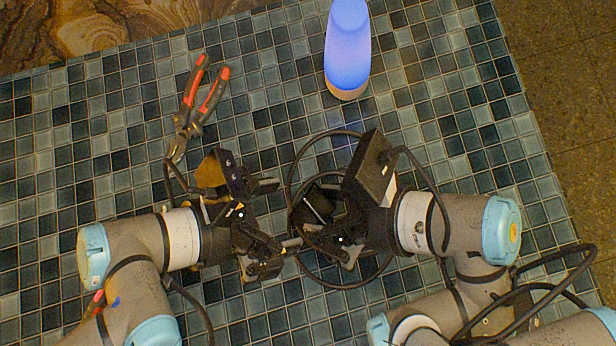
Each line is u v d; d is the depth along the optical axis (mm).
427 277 973
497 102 1074
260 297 973
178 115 1063
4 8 1014
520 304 929
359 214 809
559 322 530
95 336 660
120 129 1086
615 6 2153
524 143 1045
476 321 674
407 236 750
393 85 1094
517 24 2147
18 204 1044
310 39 1134
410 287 969
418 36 1127
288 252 847
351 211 834
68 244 1017
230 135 1073
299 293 973
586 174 1948
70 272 1000
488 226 675
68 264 1005
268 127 1076
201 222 770
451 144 1050
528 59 2098
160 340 654
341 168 1033
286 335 951
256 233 825
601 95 2040
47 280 997
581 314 531
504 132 1054
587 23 2135
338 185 879
